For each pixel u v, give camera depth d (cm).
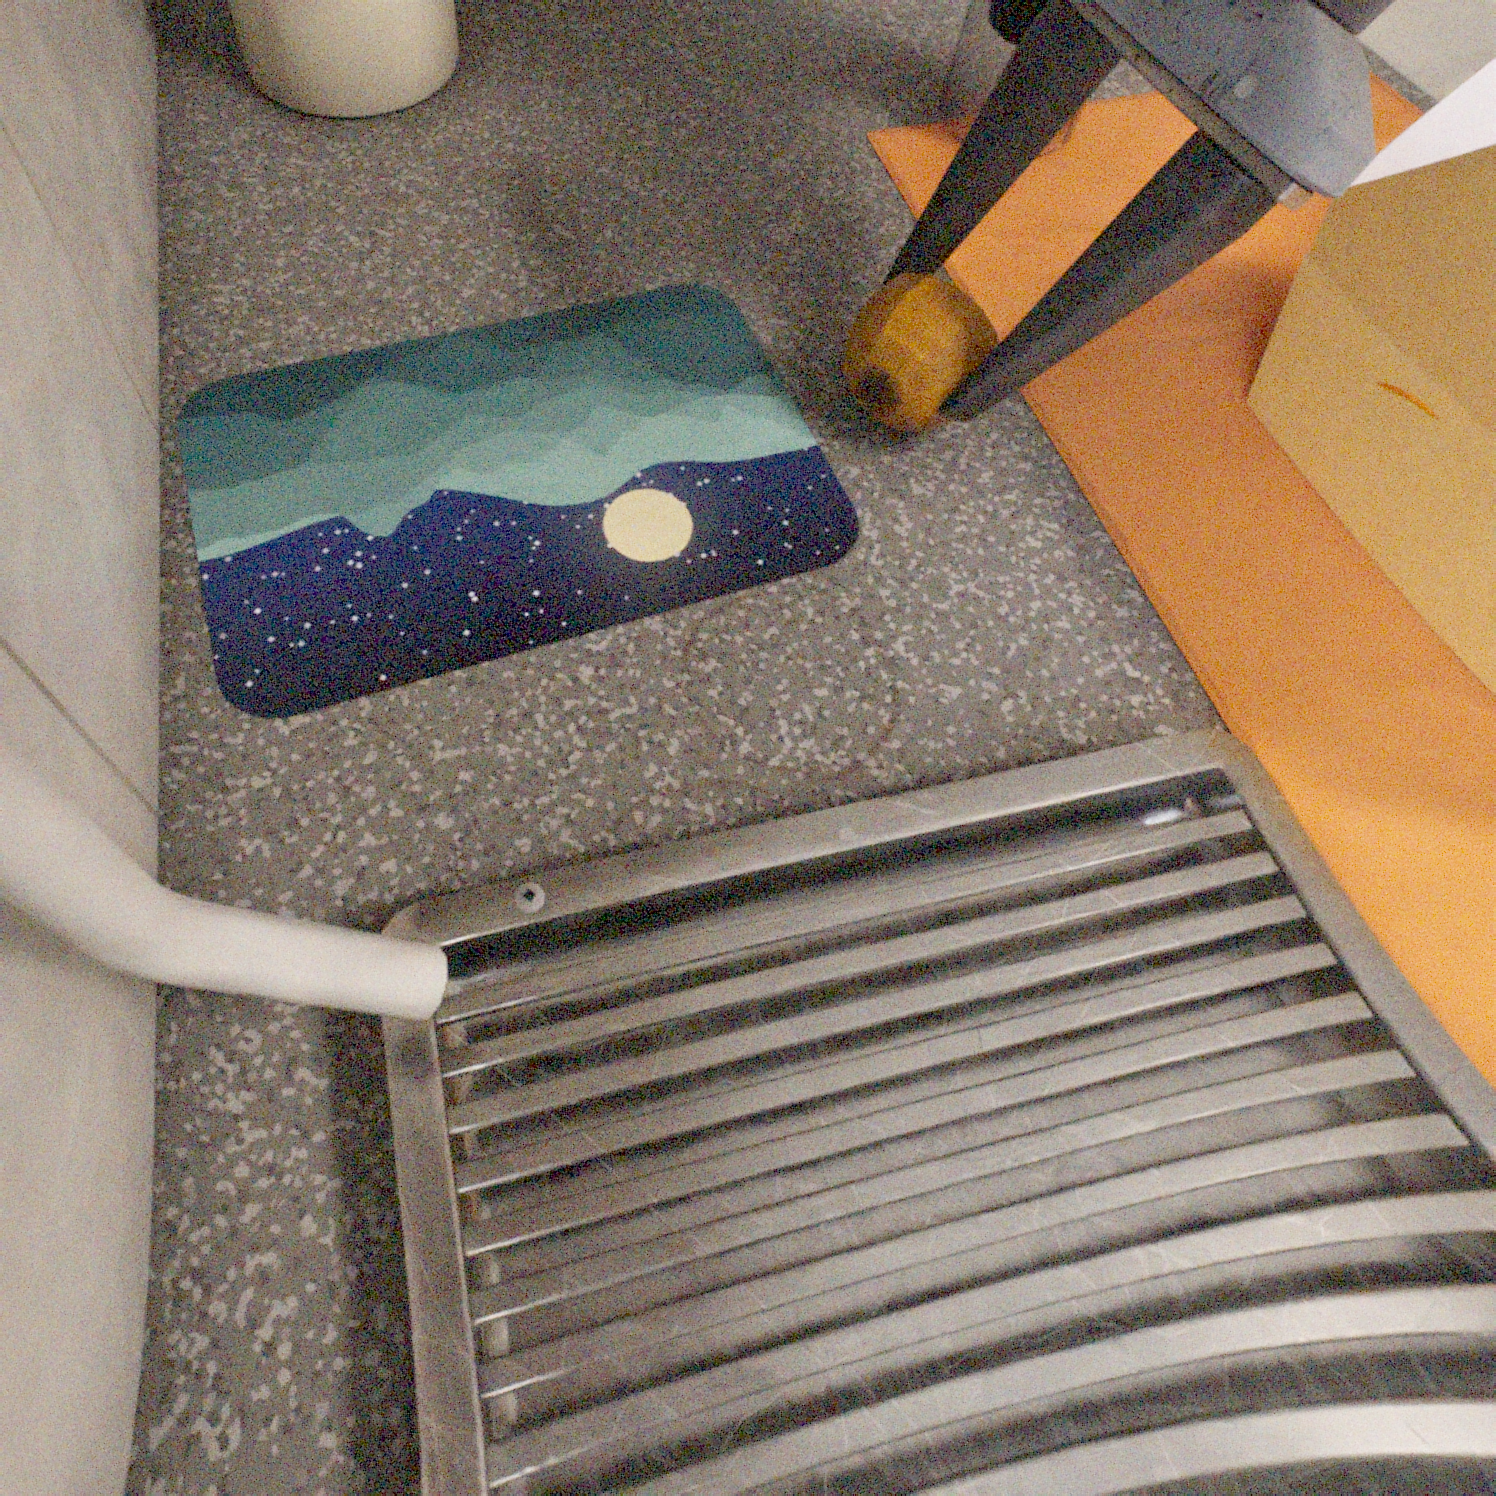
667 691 33.4
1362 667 34.6
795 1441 21.5
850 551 36.7
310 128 49.4
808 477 38.5
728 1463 21.3
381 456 38.4
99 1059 23.7
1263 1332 22.9
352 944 20.9
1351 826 31.5
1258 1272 25.1
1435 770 32.6
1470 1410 22.8
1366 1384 24.4
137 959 18.0
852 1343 22.3
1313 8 27.6
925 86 52.8
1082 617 35.5
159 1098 26.7
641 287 44.1
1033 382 41.4
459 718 32.7
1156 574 36.4
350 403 39.8
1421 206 31.2
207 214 45.8
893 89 52.6
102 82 40.2
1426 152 34.8
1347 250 34.3
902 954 26.7
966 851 30.2
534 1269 24.5
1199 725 33.3
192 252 44.4
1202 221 29.3
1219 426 40.4
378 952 21.2
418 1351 21.9
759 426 39.8
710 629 34.8
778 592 35.7
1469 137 34.9
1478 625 33.8
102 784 26.7
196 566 35.6
